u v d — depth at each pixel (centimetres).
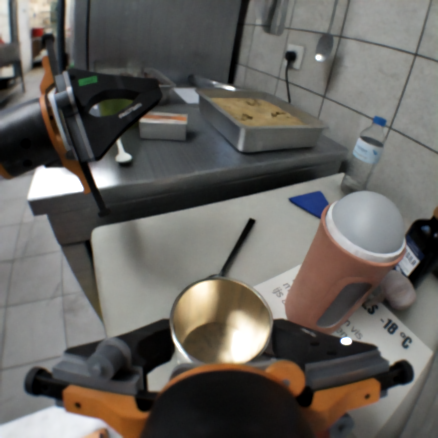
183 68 99.6
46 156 15.1
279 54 89.3
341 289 17.4
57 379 6.2
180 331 18.5
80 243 34.2
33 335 64.6
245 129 46.0
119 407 5.6
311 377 8.2
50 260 98.0
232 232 35.1
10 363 51.5
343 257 16.2
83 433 25.4
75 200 30.1
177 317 16.5
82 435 25.0
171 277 26.2
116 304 21.2
